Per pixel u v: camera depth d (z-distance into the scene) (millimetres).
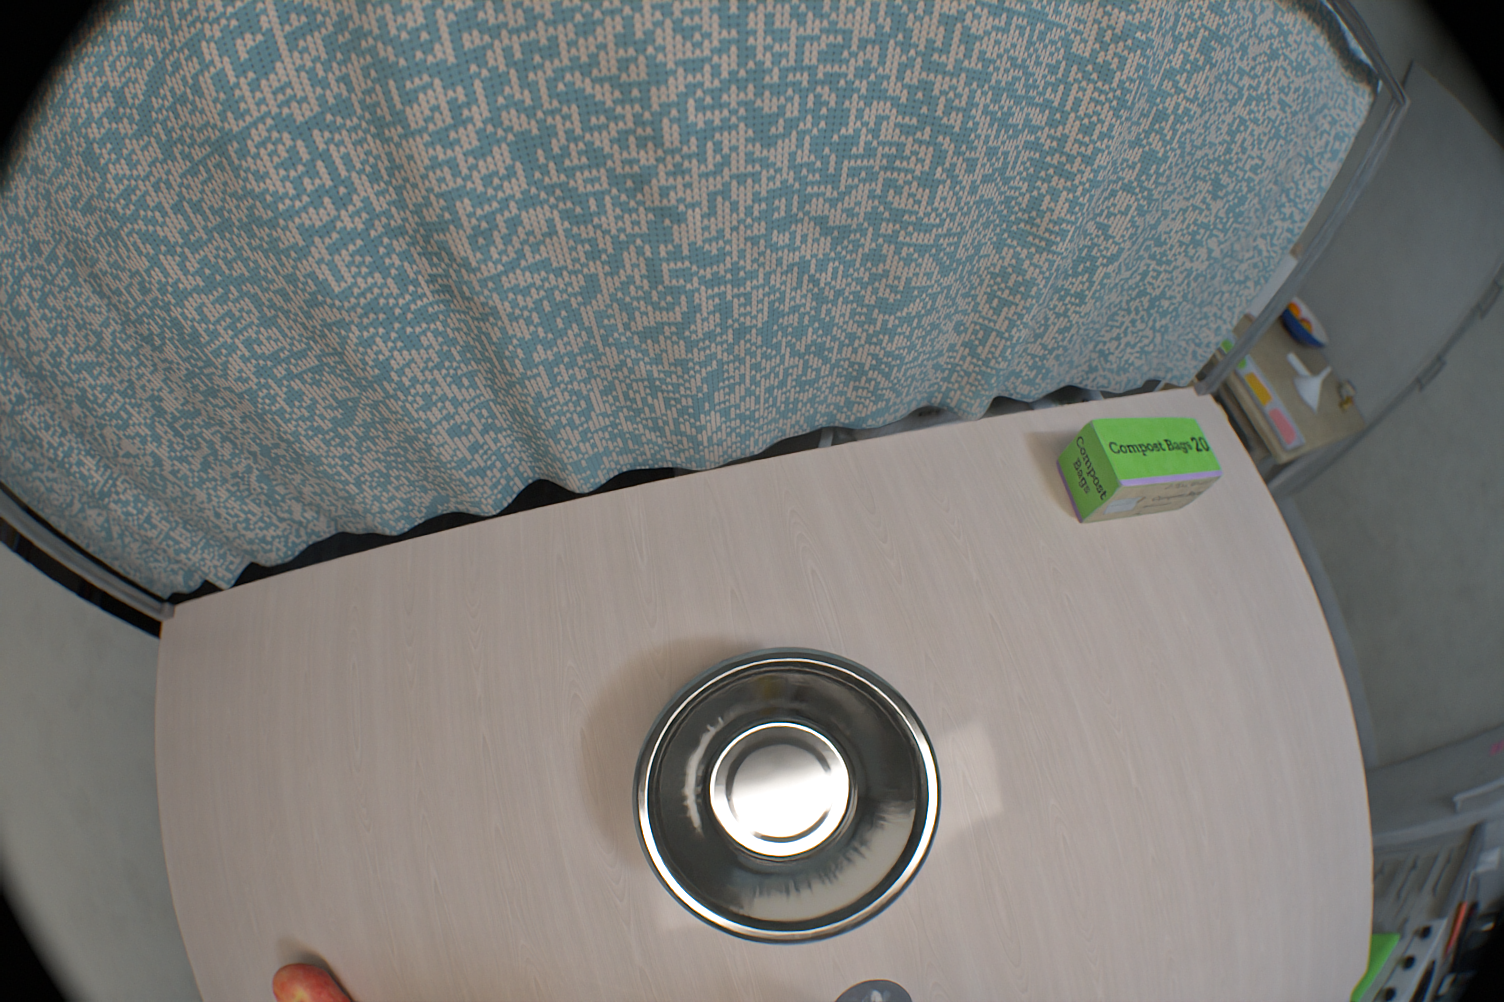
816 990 299
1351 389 882
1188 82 200
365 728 376
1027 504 506
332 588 437
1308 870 284
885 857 293
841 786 381
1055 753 390
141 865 232
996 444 540
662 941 317
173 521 318
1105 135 248
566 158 225
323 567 447
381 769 360
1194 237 358
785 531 484
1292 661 416
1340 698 384
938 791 294
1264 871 301
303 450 324
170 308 163
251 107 108
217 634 395
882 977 303
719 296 334
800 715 396
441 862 329
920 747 308
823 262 342
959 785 380
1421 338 573
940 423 830
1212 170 285
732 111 219
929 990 295
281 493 378
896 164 278
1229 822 338
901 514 496
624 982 296
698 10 163
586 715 401
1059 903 324
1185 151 264
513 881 330
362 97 148
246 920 245
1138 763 380
